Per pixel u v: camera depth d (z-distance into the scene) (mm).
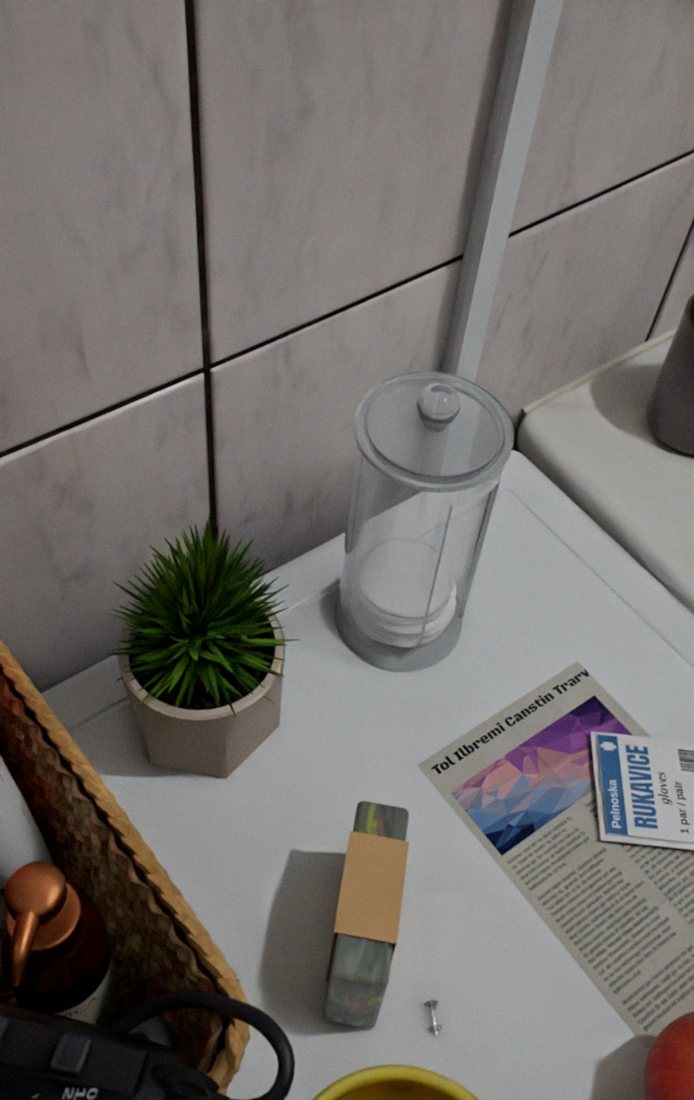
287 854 619
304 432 718
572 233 748
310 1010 573
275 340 641
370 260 640
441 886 615
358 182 591
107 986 510
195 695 600
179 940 468
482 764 659
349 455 770
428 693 685
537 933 604
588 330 854
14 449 577
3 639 679
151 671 586
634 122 705
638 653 714
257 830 626
